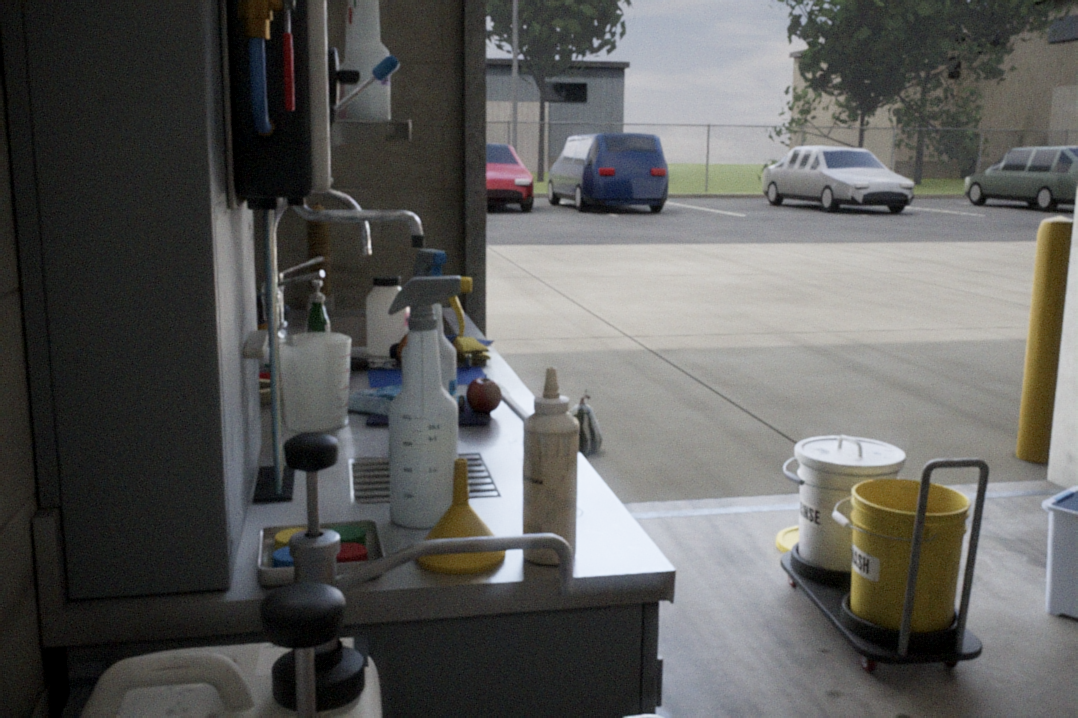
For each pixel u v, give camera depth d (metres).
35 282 1.031
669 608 3.226
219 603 1.098
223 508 1.106
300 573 0.883
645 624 1.205
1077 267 4.321
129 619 1.083
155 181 1.033
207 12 1.057
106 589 1.098
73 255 1.031
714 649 2.965
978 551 3.714
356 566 1.147
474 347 2.304
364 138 1.706
